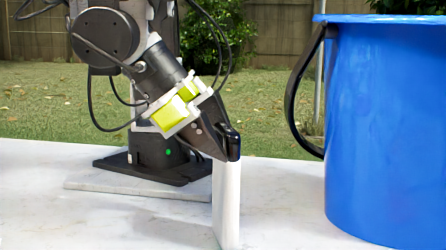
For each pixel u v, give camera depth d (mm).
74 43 477
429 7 7086
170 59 556
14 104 5717
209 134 523
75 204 722
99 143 4049
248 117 5229
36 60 10372
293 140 4309
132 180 789
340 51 601
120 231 636
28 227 644
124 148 971
